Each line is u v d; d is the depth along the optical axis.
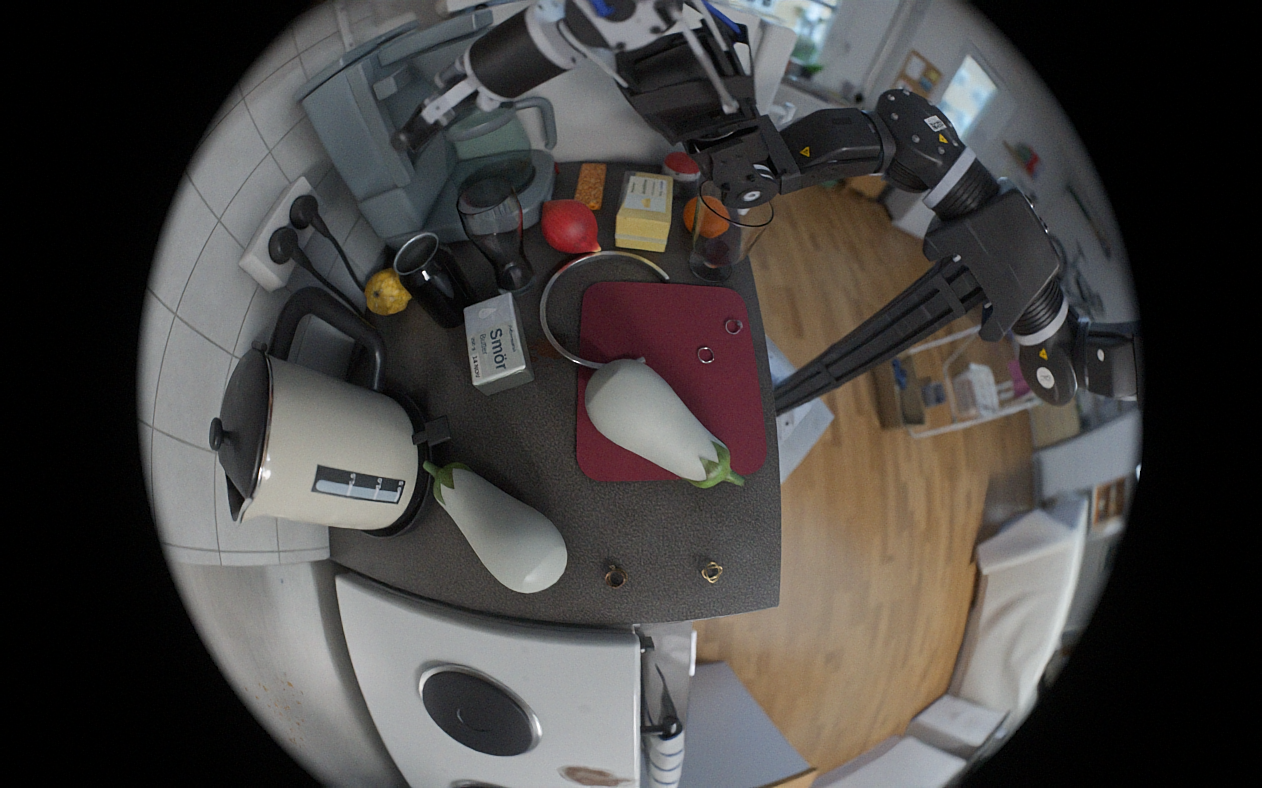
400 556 0.256
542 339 0.350
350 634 0.187
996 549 0.905
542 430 0.320
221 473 0.080
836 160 0.210
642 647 0.297
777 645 0.986
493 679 0.209
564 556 0.240
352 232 0.275
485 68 0.095
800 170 0.233
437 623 0.224
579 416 0.324
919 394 1.255
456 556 0.268
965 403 1.368
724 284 0.398
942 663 0.844
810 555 1.126
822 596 1.065
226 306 0.087
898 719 0.710
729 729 0.516
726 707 0.635
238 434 0.074
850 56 0.946
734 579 0.288
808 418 0.811
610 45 0.091
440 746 0.148
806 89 1.365
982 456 1.370
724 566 0.292
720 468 0.271
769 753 0.368
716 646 0.982
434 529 0.273
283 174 0.111
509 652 0.226
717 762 0.375
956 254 0.184
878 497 1.227
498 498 0.249
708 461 0.270
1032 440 1.532
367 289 0.277
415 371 0.324
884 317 0.337
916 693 0.781
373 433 0.205
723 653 0.971
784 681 0.918
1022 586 0.547
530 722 0.190
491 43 0.081
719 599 0.280
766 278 1.542
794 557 1.121
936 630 0.957
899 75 0.873
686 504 0.310
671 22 0.075
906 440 1.337
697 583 0.284
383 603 0.217
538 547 0.221
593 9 0.068
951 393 1.487
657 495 0.310
